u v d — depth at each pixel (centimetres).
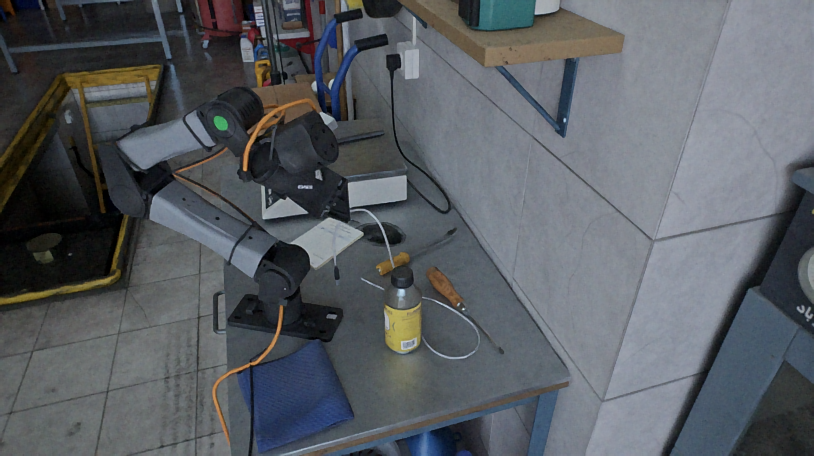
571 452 89.1
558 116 74.0
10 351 199.3
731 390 72.9
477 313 95.0
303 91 173.3
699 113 52.1
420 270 105.0
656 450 91.6
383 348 88.3
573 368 83.5
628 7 57.9
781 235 67.7
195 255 247.0
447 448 141.1
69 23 593.7
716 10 47.4
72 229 284.5
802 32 50.4
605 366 74.6
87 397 182.2
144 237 258.9
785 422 88.5
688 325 72.8
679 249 62.9
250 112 71.3
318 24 289.1
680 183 56.8
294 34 310.2
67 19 608.5
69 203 437.8
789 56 51.6
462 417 83.3
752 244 66.9
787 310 63.0
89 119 469.6
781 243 62.3
